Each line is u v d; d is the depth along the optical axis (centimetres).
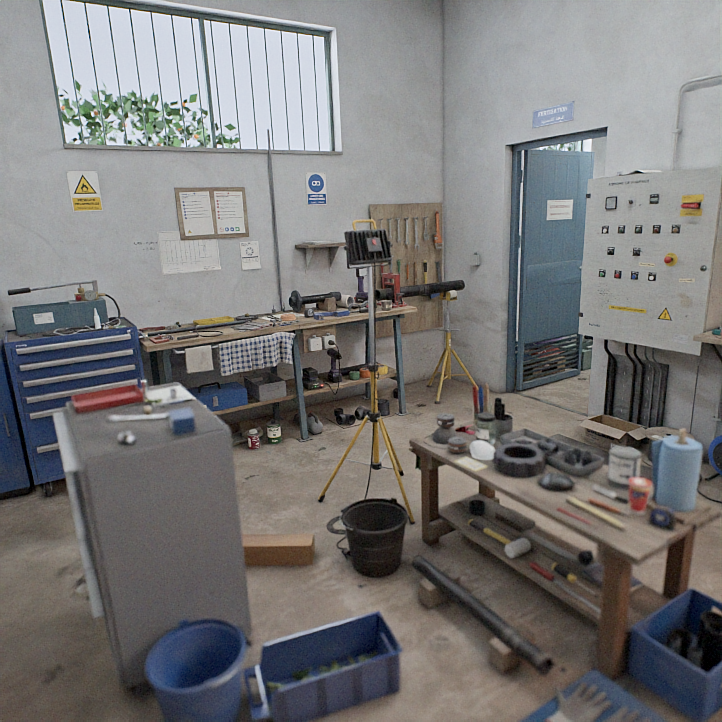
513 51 409.9
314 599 230.7
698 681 164.9
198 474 180.5
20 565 263.2
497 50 422.4
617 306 343.9
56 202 347.0
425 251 500.3
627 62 339.0
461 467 229.2
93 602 183.0
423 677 189.3
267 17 391.9
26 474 329.1
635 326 335.9
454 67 463.8
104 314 342.3
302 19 404.3
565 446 237.5
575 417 420.6
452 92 470.7
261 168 410.5
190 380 414.5
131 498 170.6
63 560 265.8
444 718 173.5
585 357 538.4
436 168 492.6
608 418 378.6
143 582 178.0
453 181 488.2
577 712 168.6
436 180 495.2
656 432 340.8
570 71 372.9
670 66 318.3
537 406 447.9
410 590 233.7
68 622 223.4
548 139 406.2
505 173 437.6
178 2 360.2
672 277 311.8
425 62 465.2
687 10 305.8
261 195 414.6
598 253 349.0
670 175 303.3
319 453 375.5
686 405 343.8
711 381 328.5
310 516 295.8
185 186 385.1
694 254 299.5
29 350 300.3
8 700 187.3
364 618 196.6
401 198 479.7
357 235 271.6
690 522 181.8
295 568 251.9
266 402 386.5
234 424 436.9
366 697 180.0
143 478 171.3
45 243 348.3
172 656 180.7
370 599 229.3
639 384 368.1
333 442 393.1
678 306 311.7
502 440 247.8
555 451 236.3
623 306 340.5
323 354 470.1
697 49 304.8
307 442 395.1
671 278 312.4
